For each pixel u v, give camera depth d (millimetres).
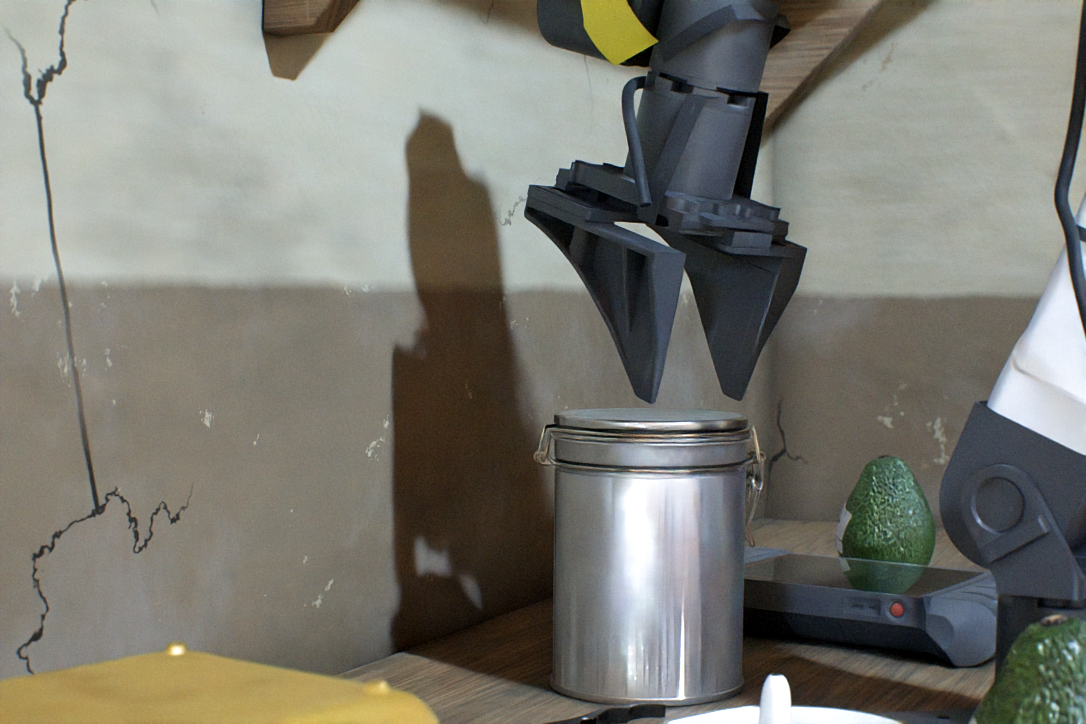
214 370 807
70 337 711
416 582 993
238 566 829
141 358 756
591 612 847
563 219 853
